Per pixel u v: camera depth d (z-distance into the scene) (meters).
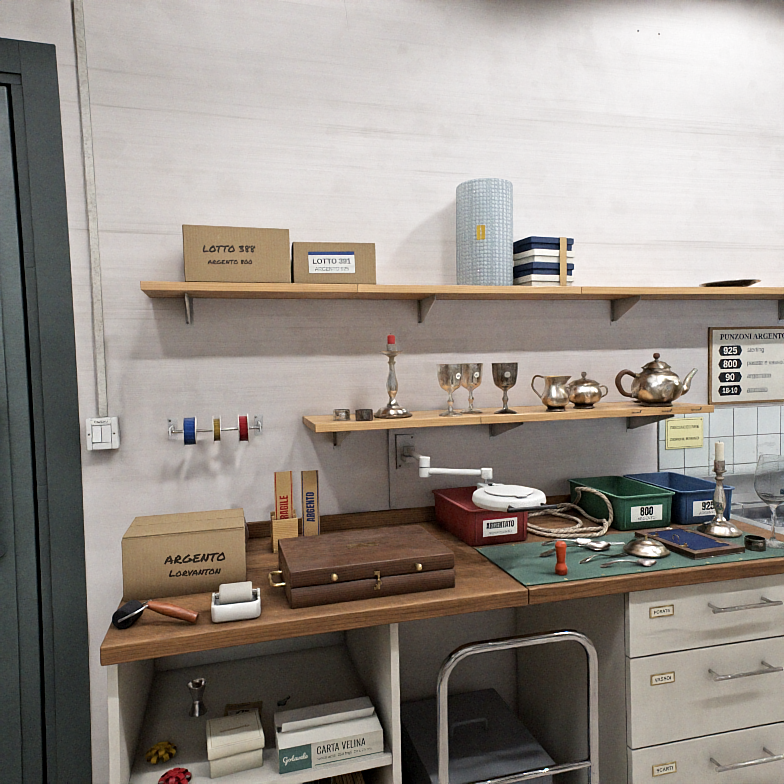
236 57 1.710
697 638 1.473
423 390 1.897
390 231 1.846
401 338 1.871
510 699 2.025
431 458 1.915
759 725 1.537
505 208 1.756
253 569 1.493
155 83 1.660
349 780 1.371
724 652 1.495
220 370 1.737
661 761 1.461
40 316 1.608
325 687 1.585
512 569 1.443
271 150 1.745
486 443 1.961
